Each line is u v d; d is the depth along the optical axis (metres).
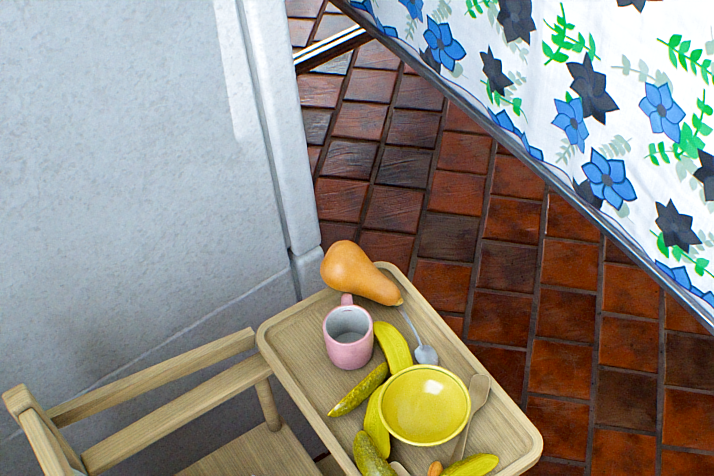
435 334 1.146
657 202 1.021
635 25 0.880
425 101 2.489
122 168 0.985
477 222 2.245
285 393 1.602
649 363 2.009
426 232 2.235
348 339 1.137
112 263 1.088
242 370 1.144
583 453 1.901
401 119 2.454
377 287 1.136
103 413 1.305
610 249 2.185
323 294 1.171
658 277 1.142
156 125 0.969
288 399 1.625
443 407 1.071
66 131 0.896
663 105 0.918
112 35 0.843
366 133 2.430
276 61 1.007
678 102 0.893
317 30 2.687
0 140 0.850
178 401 1.123
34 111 0.851
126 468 1.454
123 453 1.090
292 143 1.131
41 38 0.793
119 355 1.230
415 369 1.066
